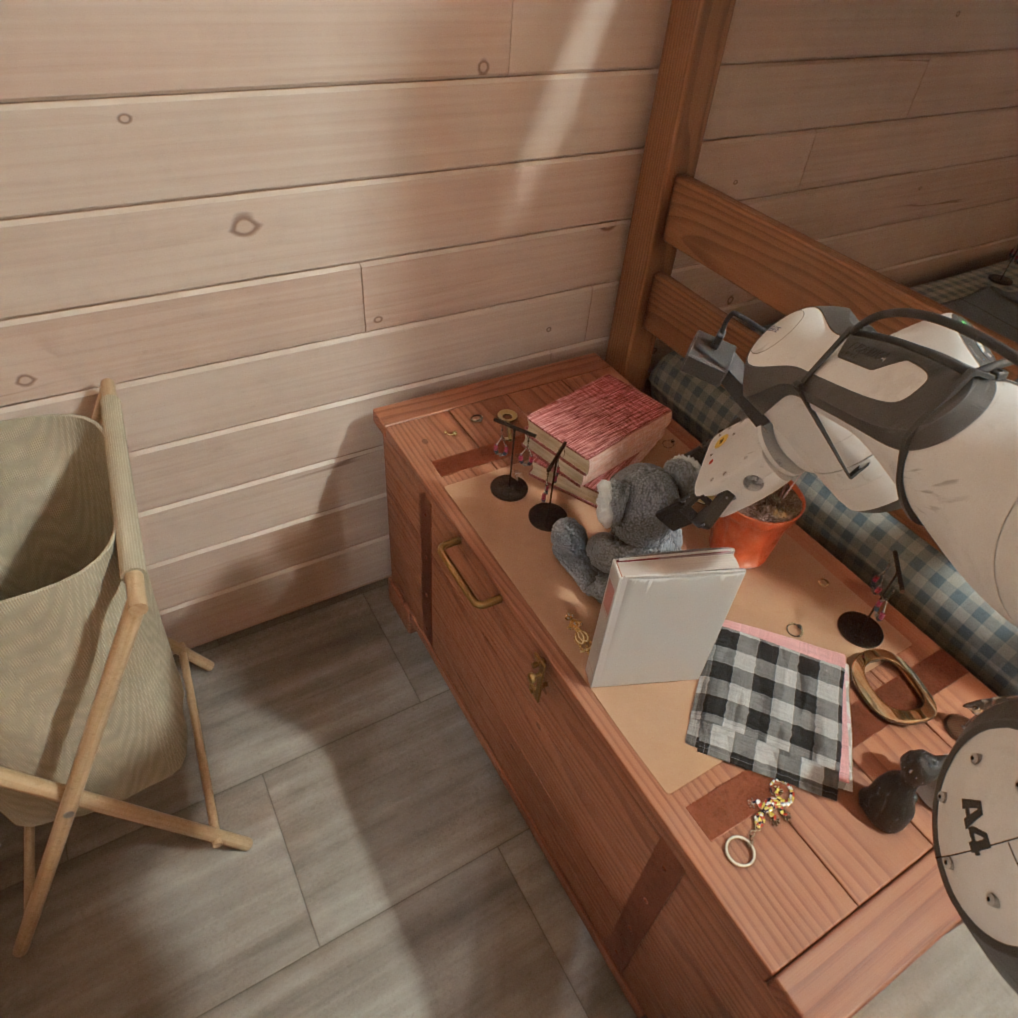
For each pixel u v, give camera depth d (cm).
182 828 101.5
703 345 68.7
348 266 108.2
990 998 106.9
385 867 114.2
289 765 125.4
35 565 101.4
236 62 84.6
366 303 113.2
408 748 129.4
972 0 139.6
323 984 102.0
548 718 95.0
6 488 93.4
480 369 134.3
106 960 102.2
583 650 86.7
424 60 95.1
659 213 120.9
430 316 121.0
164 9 78.2
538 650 88.0
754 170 138.2
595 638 79.8
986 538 34.6
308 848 115.4
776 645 87.7
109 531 102.3
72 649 77.3
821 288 99.6
